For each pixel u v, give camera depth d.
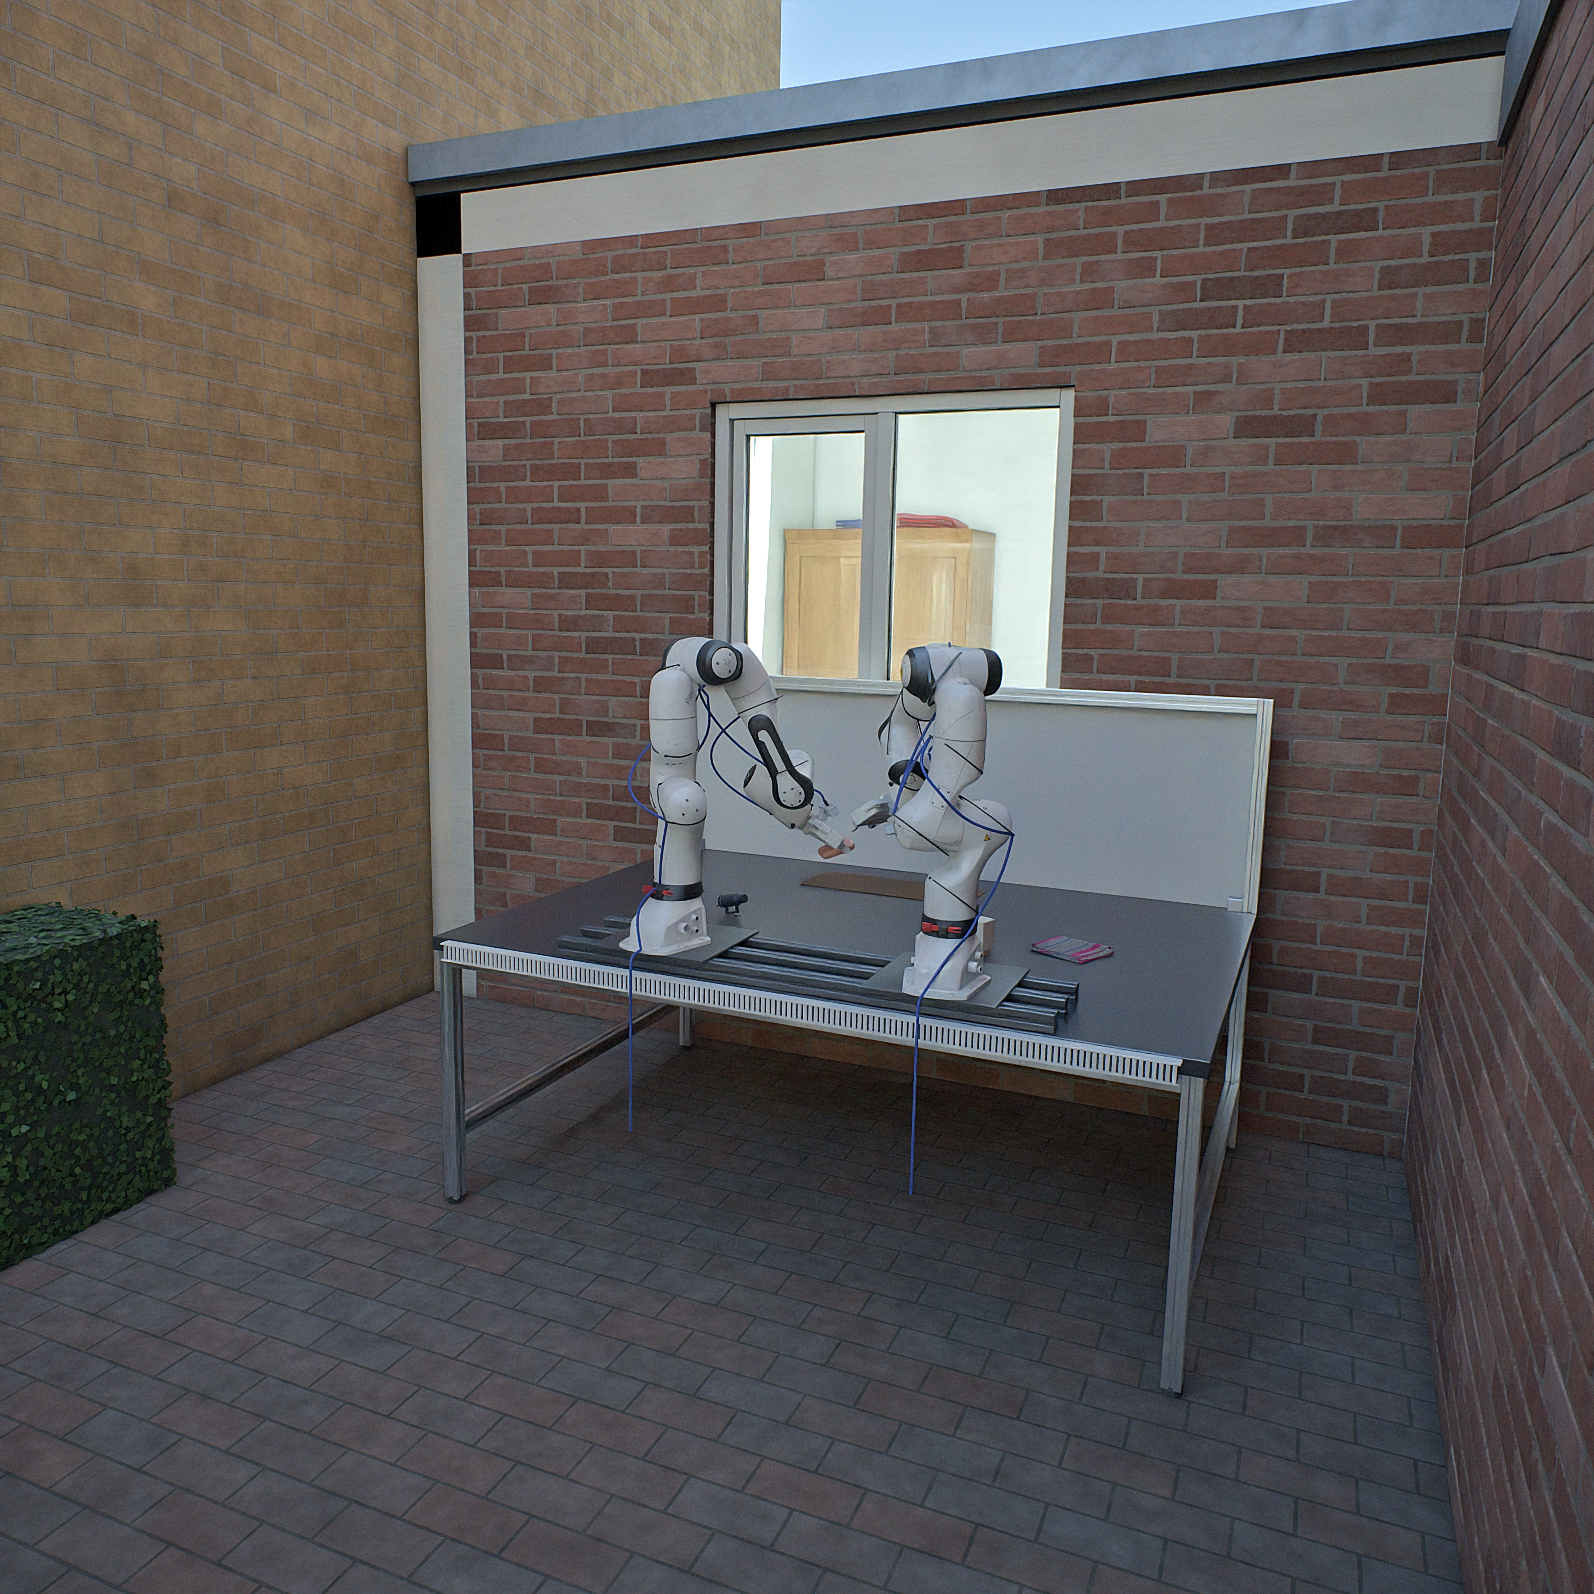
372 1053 4.215
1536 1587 1.494
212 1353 2.550
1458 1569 2.041
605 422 4.264
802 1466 2.253
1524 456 2.357
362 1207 3.164
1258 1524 2.133
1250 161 3.378
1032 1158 3.518
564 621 4.434
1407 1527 2.132
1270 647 3.519
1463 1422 2.134
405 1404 2.402
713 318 4.058
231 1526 2.082
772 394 4.012
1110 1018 2.577
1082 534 3.685
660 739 2.831
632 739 4.390
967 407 3.808
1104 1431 2.364
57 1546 2.031
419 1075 4.032
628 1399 2.430
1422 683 3.380
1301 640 3.488
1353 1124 3.599
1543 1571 1.479
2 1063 2.799
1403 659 3.392
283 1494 2.158
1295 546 3.461
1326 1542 2.095
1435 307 3.252
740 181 3.959
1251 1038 3.683
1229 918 3.421
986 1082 4.030
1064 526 3.739
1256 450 3.468
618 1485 2.195
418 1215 3.129
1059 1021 2.552
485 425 4.458
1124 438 3.602
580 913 3.337
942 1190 3.317
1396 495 3.347
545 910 3.361
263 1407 2.385
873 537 4.001
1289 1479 2.244
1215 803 3.519
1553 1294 1.534
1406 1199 3.318
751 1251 2.989
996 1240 3.063
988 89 3.590
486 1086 3.953
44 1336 2.596
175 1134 3.563
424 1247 2.977
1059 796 3.701
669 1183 3.326
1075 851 3.702
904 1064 4.137
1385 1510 2.172
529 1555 2.032
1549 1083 1.660
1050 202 3.596
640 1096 3.898
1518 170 2.816
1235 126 3.381
